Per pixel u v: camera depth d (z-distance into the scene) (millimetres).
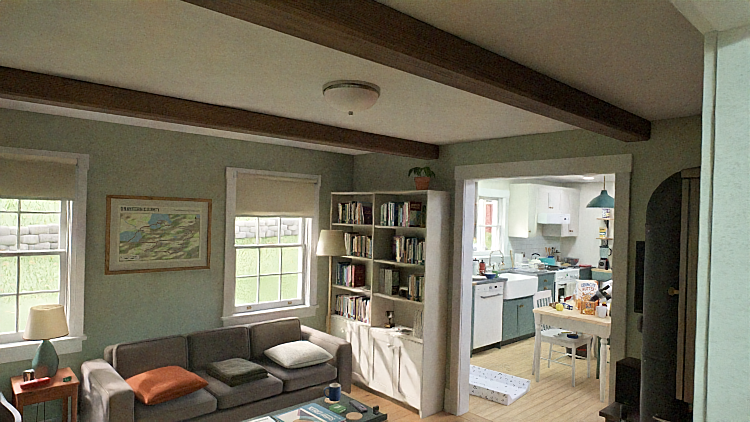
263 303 4427
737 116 721
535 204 7025
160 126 3609
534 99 1981
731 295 723
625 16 1430
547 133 3414
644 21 1462
